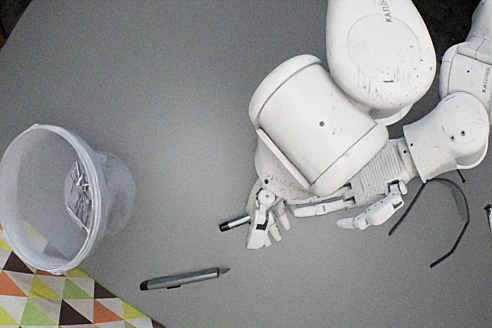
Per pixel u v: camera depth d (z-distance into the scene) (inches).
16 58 21.60
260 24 21.59
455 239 21.00
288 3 21.66
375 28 7.44
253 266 20.98
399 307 20.82
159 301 20.88
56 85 21.46
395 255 20.98
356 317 20.81
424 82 7.11
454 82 12.09
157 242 21.03
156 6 21.67
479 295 20.78
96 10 21.69
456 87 12.11
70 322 14.33
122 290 20.90
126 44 21.55
